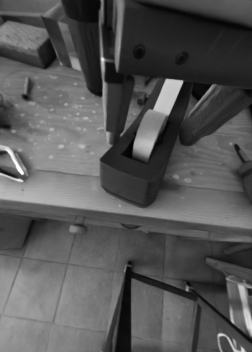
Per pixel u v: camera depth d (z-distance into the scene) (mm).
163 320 801
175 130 153
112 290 856
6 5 344
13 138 198
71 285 866
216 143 192
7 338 781
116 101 83
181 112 162
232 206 161
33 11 348
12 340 778
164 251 929
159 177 117
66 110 216
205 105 119
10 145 194
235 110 100
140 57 52
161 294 845
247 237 394
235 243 940
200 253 921
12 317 814
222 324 482
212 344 763
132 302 832
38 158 186
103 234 969
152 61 54
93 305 829
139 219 190
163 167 123
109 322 801
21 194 169
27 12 350
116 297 842
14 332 790
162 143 139
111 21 61
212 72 61
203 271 885
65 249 938
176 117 162
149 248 935
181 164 181
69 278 879
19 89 234
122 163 112
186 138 147
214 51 53
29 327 797
